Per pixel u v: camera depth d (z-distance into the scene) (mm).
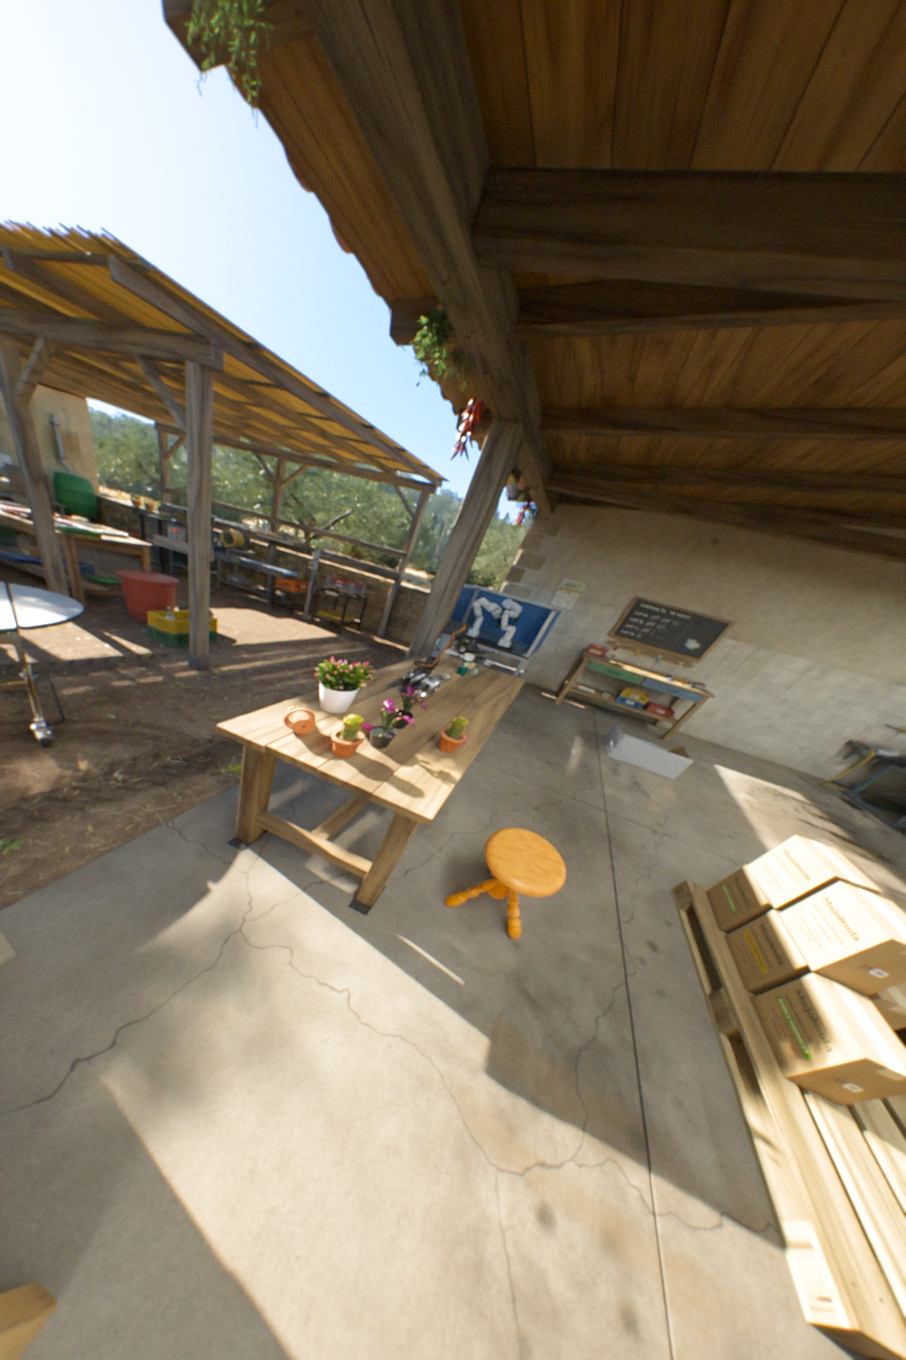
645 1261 725
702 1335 664
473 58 757
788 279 840
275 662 3242
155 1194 658
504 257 983
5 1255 575
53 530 2709
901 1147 925
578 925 1434
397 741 1204
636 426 2019
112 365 2713
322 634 4525
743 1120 979
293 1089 823
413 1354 583
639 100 786
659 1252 743
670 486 3143
